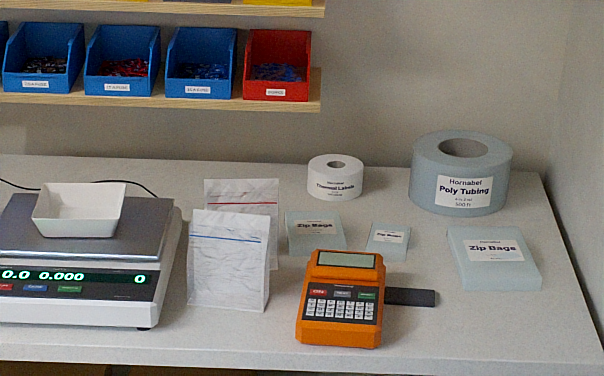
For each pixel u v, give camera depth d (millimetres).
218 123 2070
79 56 1943
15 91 1864
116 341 1565
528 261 1742
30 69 1921
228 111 2058
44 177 2012
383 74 2013
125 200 1788
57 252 1638
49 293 1567
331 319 1548
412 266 1766
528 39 1972
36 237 1675
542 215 1930
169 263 1684
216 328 1599
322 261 1656
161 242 1673
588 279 1746
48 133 2090
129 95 1860
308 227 1823
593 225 1730
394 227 1837
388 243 1789
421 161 1905
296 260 1774
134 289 1581
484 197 1900
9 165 2052
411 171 1950
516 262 1738
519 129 2059
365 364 1558
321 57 2000
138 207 1768
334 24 1969
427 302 1657
